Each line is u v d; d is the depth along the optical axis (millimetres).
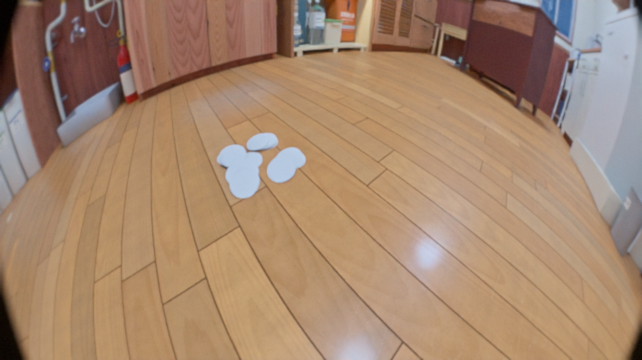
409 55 2050
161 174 350
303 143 462
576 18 782
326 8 1549
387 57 1621
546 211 326
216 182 348
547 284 190
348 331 192
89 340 89
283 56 1299
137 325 144
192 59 834
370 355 173
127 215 257
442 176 406
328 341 183
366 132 521
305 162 409
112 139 457
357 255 264
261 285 223
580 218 294
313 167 399
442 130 586
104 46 611
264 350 170
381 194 355
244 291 215
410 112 664
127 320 141
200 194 322
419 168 421
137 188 310
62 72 381
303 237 281
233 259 243
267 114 570
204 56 876
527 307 176
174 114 579
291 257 256
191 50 809
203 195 321
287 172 371
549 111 1695
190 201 307
